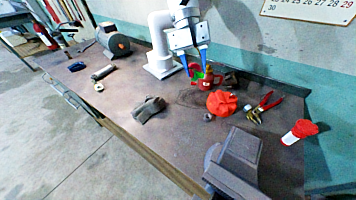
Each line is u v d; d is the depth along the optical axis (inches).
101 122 52.58
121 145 53.81
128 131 19.28
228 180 9.64
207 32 12.33
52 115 65.18
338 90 20.59
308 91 22.36
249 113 20.50
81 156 50.90
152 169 47.32
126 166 48.15
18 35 96.39
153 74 28.76
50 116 64.76
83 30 53.91
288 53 21.19
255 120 20.35
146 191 42.73
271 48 22.08
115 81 27.69
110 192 42.67
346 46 17.21
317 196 37.26
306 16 17.32
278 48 21.52
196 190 36.33
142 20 34.34
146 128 19.60
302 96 23.40
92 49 38.55
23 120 63.27
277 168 15.55
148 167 47.81
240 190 9.20
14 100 72.92
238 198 8.86
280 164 15.85
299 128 14.46
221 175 9.87
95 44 41.00
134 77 28.60
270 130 19.09
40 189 43.50
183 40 13.18
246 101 23.18
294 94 23.95
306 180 37.80
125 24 39.14
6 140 56.03
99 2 39.46
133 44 40.63
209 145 17.63
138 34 38.70
